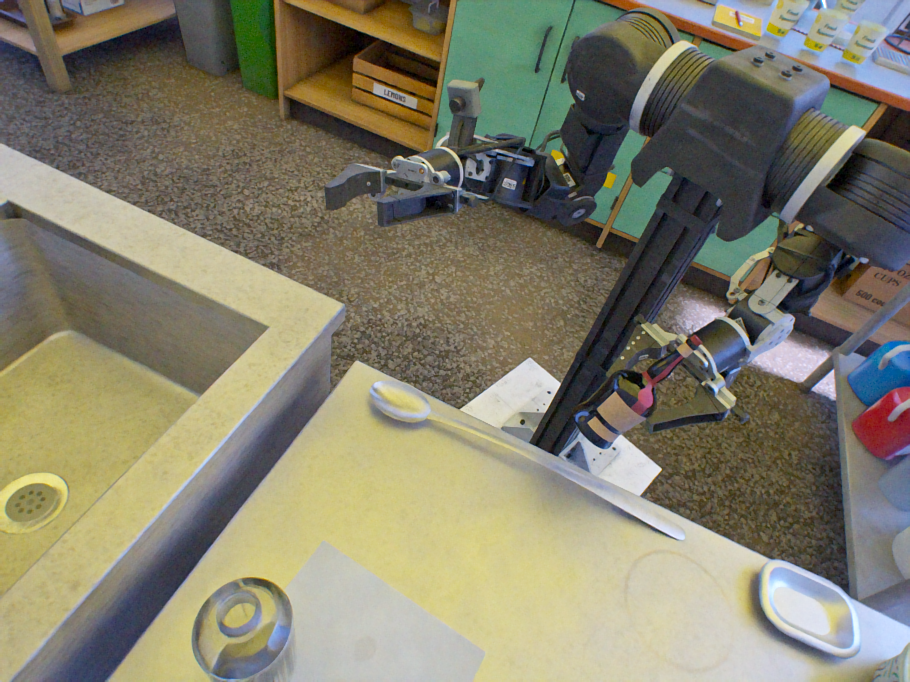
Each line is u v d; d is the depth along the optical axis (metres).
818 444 1.915
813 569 1.597
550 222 2.443
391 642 0.570
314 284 1.950
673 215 0.660
